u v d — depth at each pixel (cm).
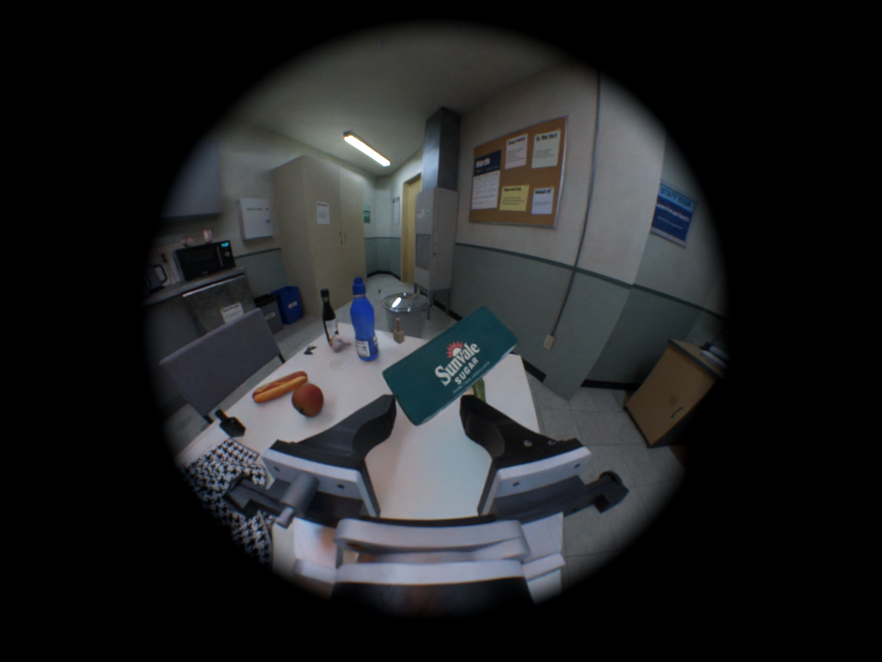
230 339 44.6
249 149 98.1
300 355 45.7
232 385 43.4
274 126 104.5
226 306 96.0
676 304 73.9
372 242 407.7
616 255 72.6
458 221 189.8
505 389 40.6
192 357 30.1
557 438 88.3
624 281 71.7
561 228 98.4
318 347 50.3
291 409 29.6
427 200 173.2
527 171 103.8
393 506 18.0
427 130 148.9
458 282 215.3
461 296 215.8
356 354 49.5
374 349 46.8
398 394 9.1
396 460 24.7
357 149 207.4
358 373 42.7
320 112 107.3
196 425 57.2
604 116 47.4
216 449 15.0
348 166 255.7
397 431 29.8
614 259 74.2
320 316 217.1
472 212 166.2
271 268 176.3
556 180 88.7
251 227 128.2
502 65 61.6
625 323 94.6
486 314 12.4
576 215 86.8
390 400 10.9
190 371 28.9
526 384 42.0
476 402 10.8
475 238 173.8
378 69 69.4
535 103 74.8
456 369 10.0
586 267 90.6
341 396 35.4
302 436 25.1
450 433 30.1
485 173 137.2
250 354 52.8
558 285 111.0
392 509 17.6
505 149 111.2
